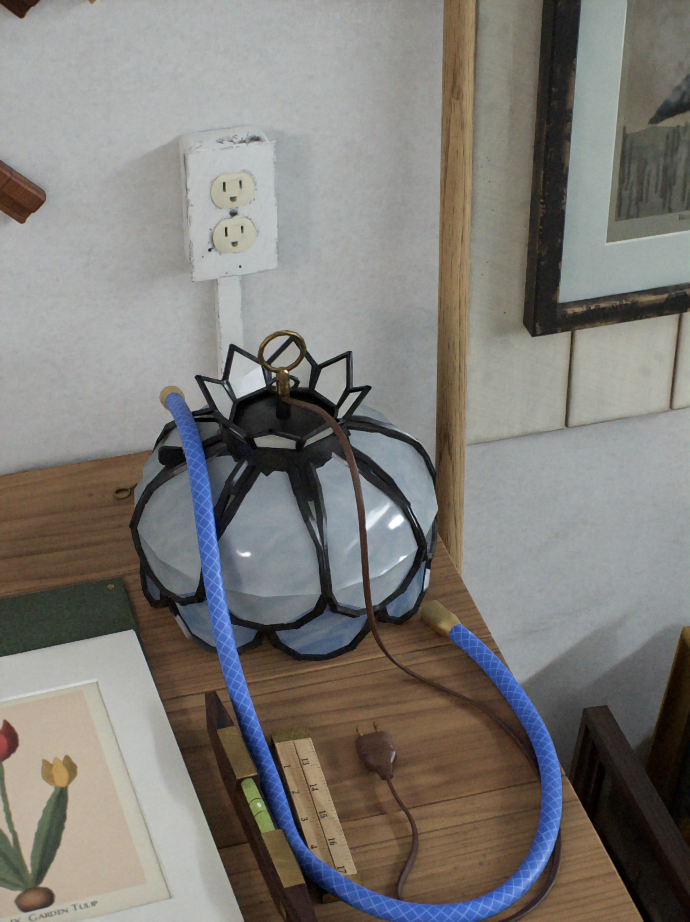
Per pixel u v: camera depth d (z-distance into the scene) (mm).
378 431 1548
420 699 1488
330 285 1715
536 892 1342
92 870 1347
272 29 1569
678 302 1770
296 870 1314
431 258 1728
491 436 1839
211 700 1441
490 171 1681
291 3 1561
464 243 1668
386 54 1608
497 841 1378
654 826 1869
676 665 1984
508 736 1458
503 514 1912
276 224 1625
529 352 1797
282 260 1688
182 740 1455
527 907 1328
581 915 1327
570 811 1400
